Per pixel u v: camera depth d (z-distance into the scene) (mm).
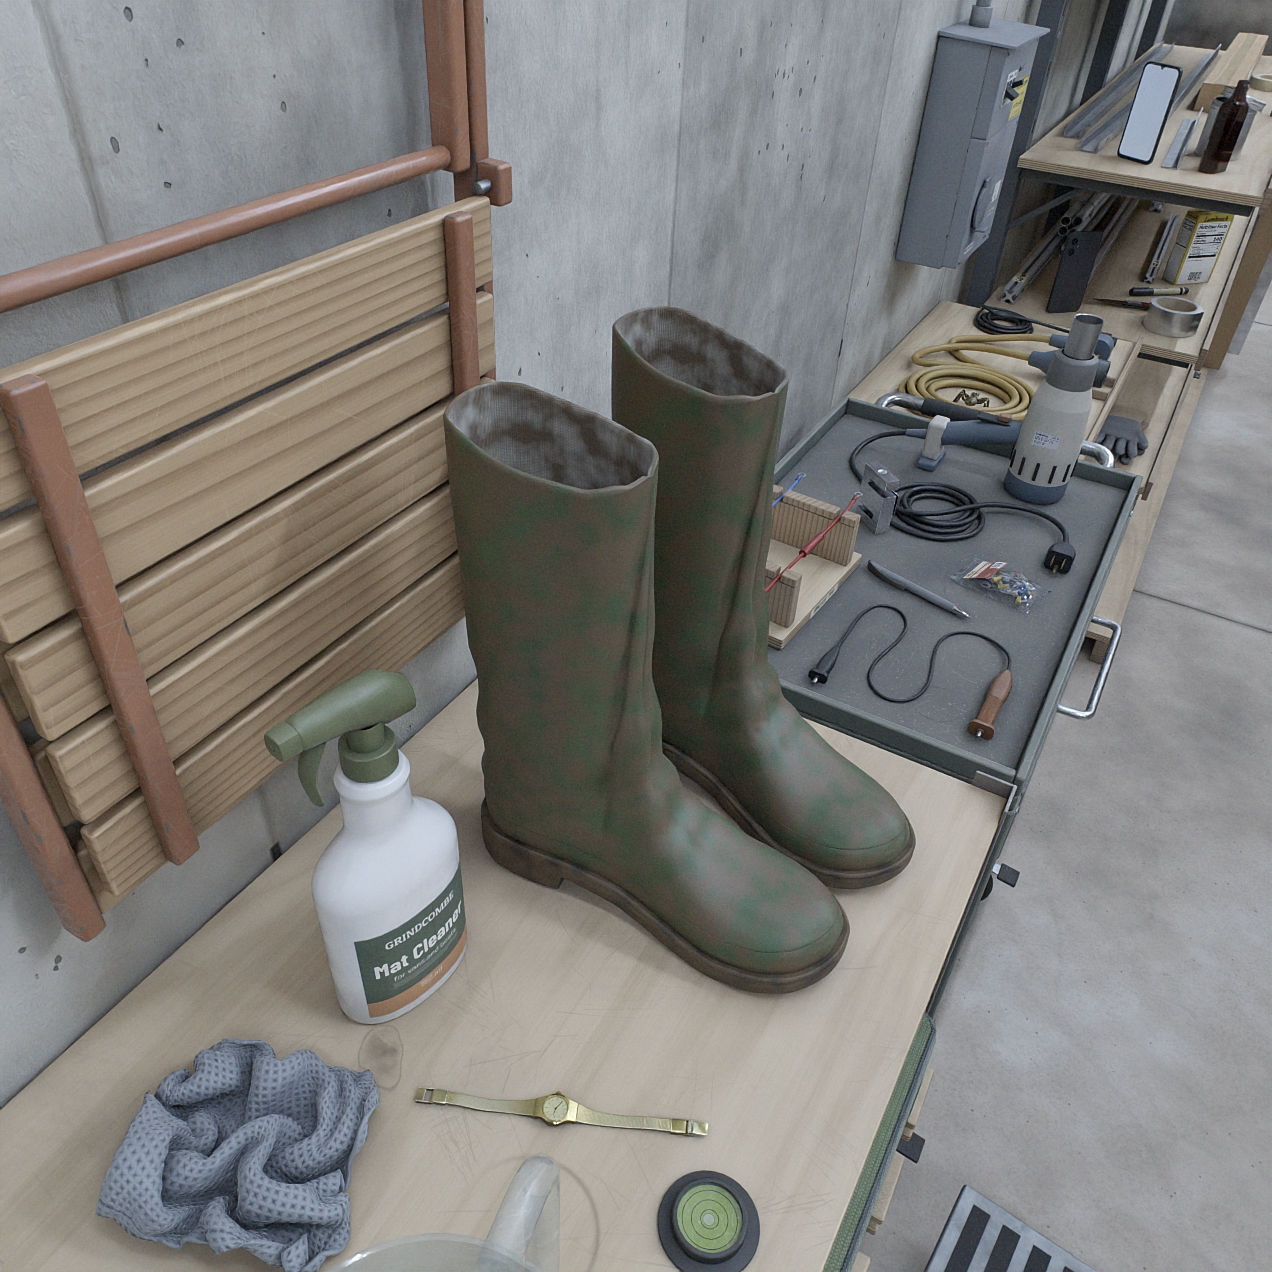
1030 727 1042
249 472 575
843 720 1025
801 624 1146
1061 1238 1476
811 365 1553
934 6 1478
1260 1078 1682
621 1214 606
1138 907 1939
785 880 734
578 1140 638
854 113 1347
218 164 552
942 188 1643
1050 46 1948
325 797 837
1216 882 1994
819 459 1464
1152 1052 1708
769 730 812
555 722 678
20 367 446
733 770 828
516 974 726
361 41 607
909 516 1352
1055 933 1884
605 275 939
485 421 628
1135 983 1810
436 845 643
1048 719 1021
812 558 1238
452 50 617
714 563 736
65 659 513
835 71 1244
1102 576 1222
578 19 778
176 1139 602
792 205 1270
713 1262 582
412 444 694
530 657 643
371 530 690
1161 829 2095
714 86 996
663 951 747
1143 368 2748
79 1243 582
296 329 568
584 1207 608
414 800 641
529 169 788
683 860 721
